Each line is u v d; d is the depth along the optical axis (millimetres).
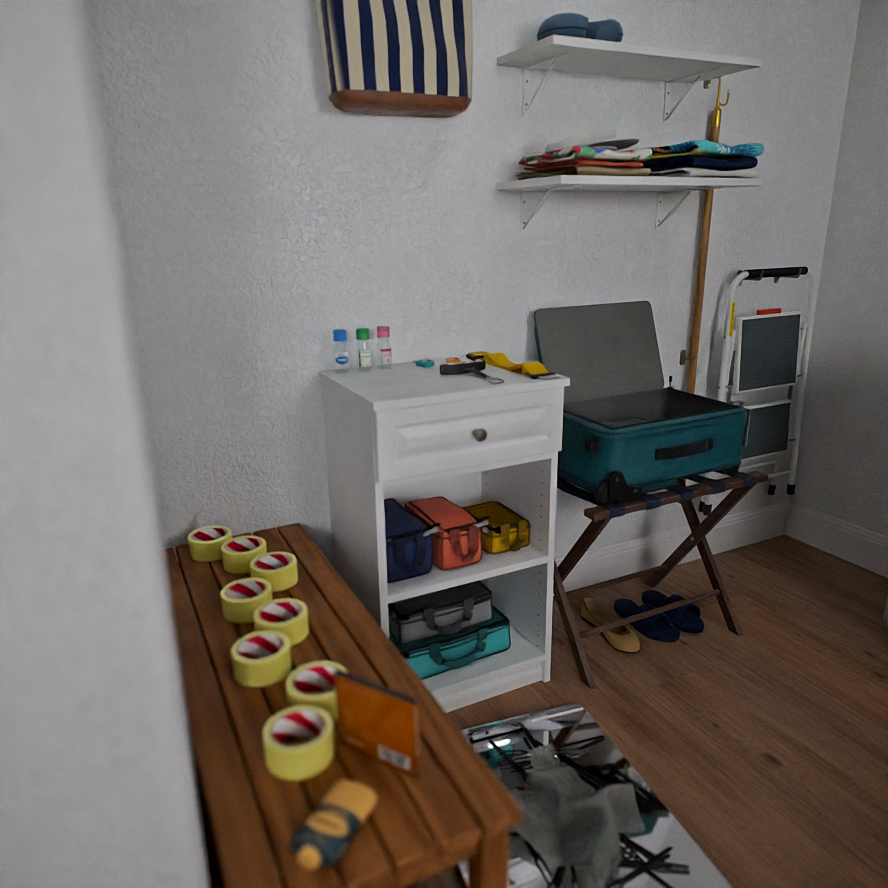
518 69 1872
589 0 1912
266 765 1045
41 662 649
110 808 715
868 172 2394
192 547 1684
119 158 1521
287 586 1551
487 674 1868
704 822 1510
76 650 660
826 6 2283
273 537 1811
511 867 1408
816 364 2662
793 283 2545
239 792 997
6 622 627
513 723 1775
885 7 2278
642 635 2189
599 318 2140
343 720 1066
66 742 678
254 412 1792
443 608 1979
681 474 1914
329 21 1549
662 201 2193
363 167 1756
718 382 2506
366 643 1345
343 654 1312
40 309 577
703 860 1419
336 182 1736
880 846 1451
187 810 756
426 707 1165
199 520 1800
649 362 2207
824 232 2548
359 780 1014
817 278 2594
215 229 1641
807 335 2532
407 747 1009
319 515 1946
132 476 642
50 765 677
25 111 540
